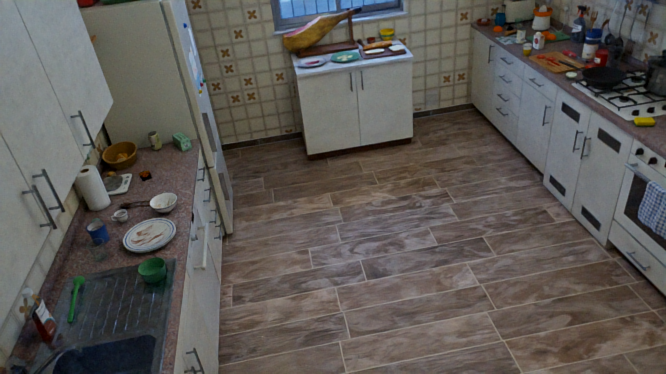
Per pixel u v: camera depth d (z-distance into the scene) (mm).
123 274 2290
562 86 3468
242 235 3888
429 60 4915
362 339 2952
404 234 3700
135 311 2090
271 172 4622
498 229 3641
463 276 3289
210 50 4522
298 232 3847
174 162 3109
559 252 3385
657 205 2711
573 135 3477
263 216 4066
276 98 4866
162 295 2148
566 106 3496
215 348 2785
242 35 4498
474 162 4413
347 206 4062
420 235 3673
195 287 2551
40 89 1767
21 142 1575
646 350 2710
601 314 2932
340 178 4419
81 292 2220
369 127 4562
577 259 3315
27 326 2011
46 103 1793
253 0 4356
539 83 3796
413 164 4487
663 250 2820
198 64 3605
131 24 2941
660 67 3009
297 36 4387
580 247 3405
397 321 3036
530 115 4013
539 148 3963
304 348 2942
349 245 3661
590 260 3296
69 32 2125
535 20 4393
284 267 3536
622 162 3026
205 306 2713
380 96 4415
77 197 2730
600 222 3347
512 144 4566
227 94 4766
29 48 1741
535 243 3481
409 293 3214
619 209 3131
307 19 4552
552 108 3679
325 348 2926
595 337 2807
